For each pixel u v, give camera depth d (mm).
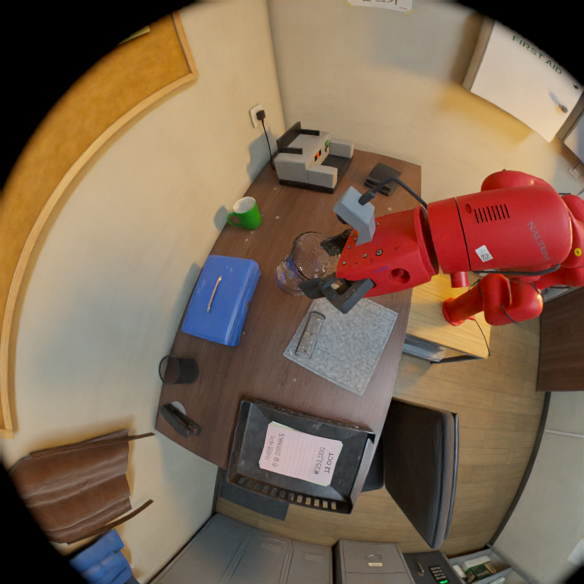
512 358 1254
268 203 680
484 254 135
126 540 212
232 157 530
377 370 549
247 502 1051
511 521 797
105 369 313
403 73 340
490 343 1285
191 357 558
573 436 679
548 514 485
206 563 500
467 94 318
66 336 196
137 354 422
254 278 563
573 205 146
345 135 726
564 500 428
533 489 809
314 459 487
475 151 559
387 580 561
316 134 606
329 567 737
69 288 189
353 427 473
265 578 541
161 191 344
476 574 519
